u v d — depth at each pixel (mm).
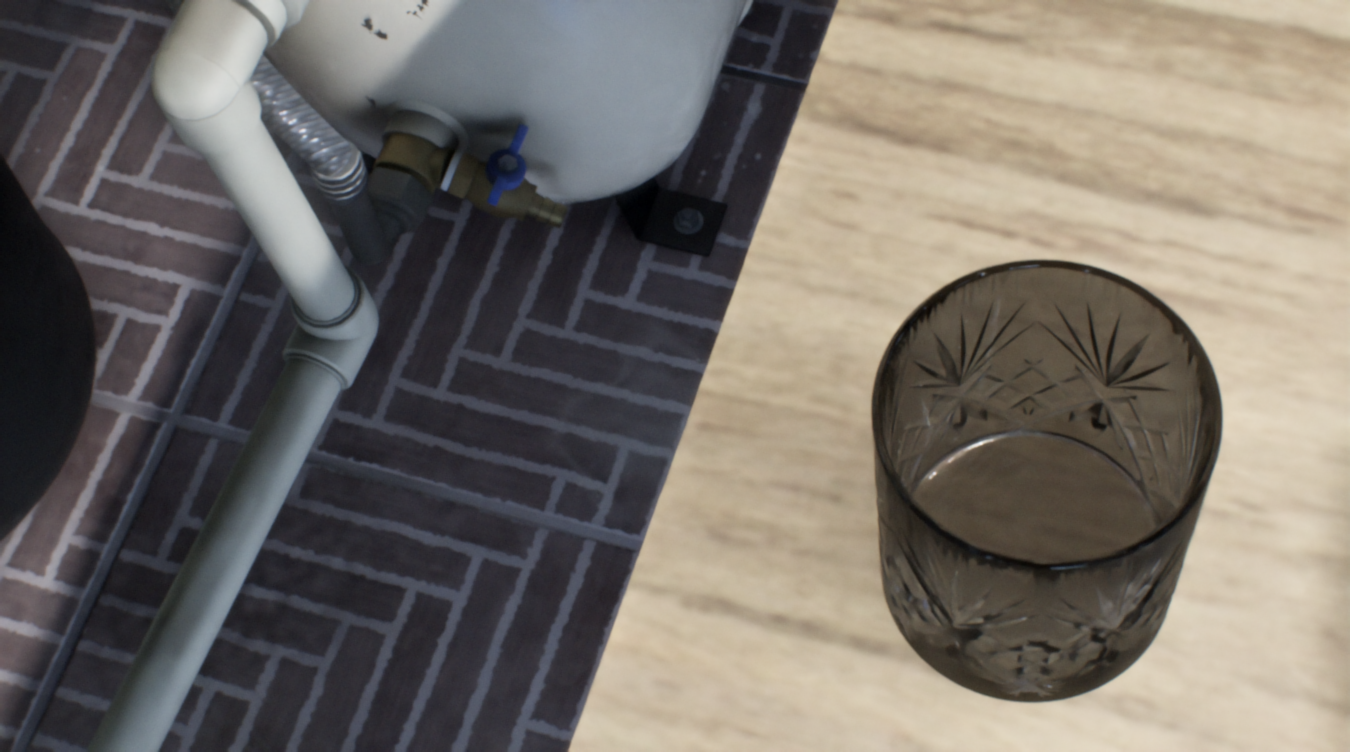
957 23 705
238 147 1081
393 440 1473
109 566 1448
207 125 1049
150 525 1459
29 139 1601
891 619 619
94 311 1534
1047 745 600
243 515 1229
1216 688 604
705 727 610
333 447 1474
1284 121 680
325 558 1439
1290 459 631
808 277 669
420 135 1324
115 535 1458
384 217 1312
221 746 1389
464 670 1398
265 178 1114
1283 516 624
